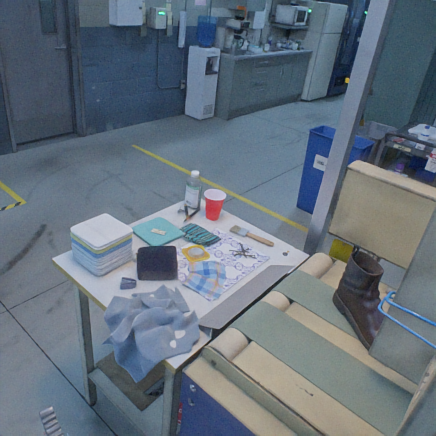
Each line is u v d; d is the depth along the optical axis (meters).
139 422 1.529
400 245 1.288
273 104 6.735
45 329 2.180
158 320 1.158
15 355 2.016
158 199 3.569
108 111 4.828
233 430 0.961
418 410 0.601
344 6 6.773
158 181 3.878
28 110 4.217
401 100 3.630
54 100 4.397
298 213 3.604
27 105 4.186
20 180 3.619
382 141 3.017
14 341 2.090
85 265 1.361
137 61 4.849
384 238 1.317
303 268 1.374
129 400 1.604
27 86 4.103
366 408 0.921
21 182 3.588
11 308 2.286
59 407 1.803
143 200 3.526
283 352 1.042
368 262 1.154
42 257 2.709
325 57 7.008
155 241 1.516
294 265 1.500
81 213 3.240
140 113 5.232
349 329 1.137
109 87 4.696
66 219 3.142
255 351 1.039
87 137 4.691
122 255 1.381
